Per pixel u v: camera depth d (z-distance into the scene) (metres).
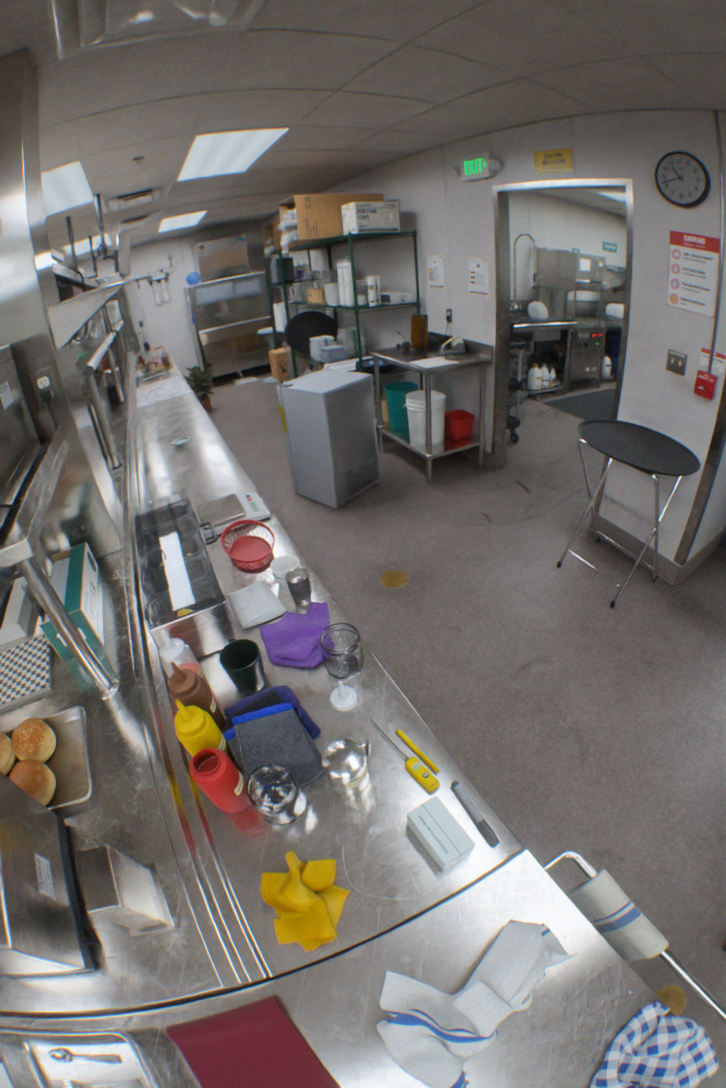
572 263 4.122
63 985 0.323
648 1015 0.282
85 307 0.917
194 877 0.534
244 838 0.638
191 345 6.654
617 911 0.465
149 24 0.475
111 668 0.901
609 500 2.511
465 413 3.402
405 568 2.563
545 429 4.122
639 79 0.828
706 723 1.490
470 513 2.979
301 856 0.612
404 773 0.733
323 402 2.667
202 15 0.514
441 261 3.015
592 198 3.891
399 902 0.539
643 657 1.853
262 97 1.297
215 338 5.956
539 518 2.872
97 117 1.001
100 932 0.426
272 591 1.168
